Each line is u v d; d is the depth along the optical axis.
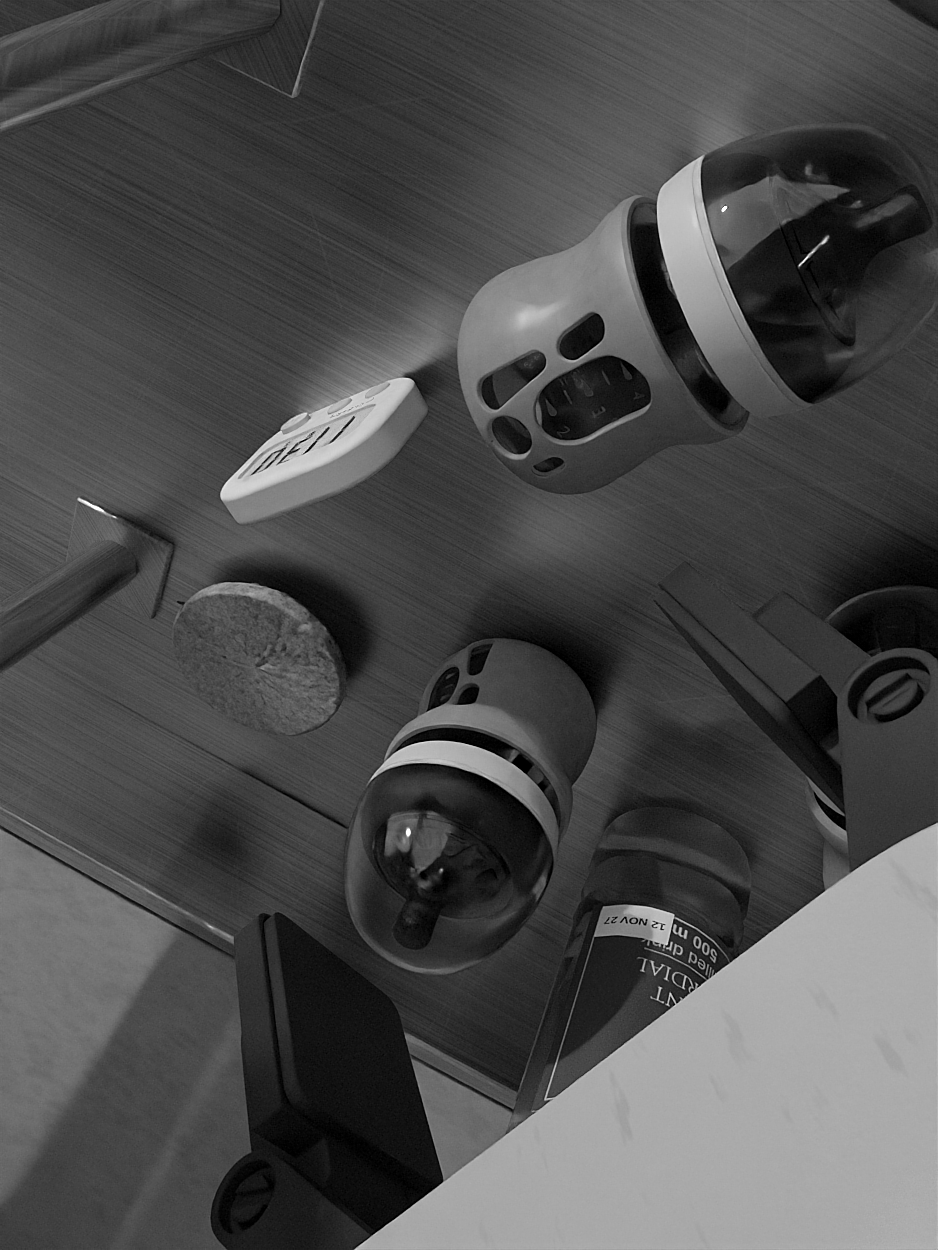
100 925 0.464
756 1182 0.084
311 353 0.386
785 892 0.456
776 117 0.296
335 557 0.434
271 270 0.373
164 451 0.433
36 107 0.249
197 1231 0.395
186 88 0.346
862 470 0.344
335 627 0.456
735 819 0.442
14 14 0.349
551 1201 0.095
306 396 0.396
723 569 0.380
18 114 0.245
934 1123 0.078
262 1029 0.149
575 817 0.472
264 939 0.165
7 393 0.443
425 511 0.407
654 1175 0.090
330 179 0.348
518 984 0.499
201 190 0.364
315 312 0.376
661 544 0.382
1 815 0.470
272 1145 0.144
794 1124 0.085
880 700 0.125
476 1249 0.097
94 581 0.445
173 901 0.468
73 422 0.440
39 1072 0.415
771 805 0.432
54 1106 0.408
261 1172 0.136
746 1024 0.096
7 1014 0.425
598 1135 0.098
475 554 0.411
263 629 0.441
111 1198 0.392
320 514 0.425
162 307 0.395
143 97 0.352
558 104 0.313
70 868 0.477
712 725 0.420
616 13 0.294
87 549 0.458
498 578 0.414
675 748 0.432
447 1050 0.465
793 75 0.288
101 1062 0.426
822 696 0.129
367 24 0.317
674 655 0.407
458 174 0.334
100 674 0.523
